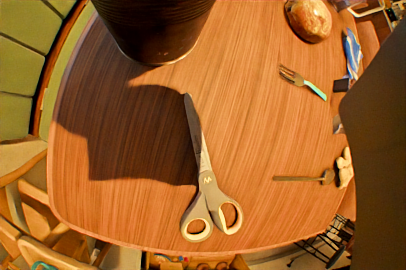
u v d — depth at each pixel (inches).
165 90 5.90
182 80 6.02
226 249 7.48
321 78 8.05
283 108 7.30
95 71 5.13
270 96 7.04
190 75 6.07
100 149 5.49
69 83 4.86
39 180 18.88
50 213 11.36
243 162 7.00
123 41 3.74
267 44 6.78
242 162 6.99
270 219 7.98
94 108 5.29
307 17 5.64
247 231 7.64
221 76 6.37
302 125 7.79
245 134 6.88
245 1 6.29
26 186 10.24
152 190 6.14
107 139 5.54
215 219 6.51
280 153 7.52
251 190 7.30
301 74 7.50
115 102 5.49
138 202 6.04
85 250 12.76
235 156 6.87
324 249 49.88
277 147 7.42
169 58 5.25
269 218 7.94
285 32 7.03
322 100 8.19
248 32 6.48
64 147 5.05
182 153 6.30
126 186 5.87
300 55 7.41
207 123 6.42
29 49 8.16
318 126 8.23
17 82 7.87
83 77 5.02
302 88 7.58
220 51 6.25
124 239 6.01
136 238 6.15
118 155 5.70
